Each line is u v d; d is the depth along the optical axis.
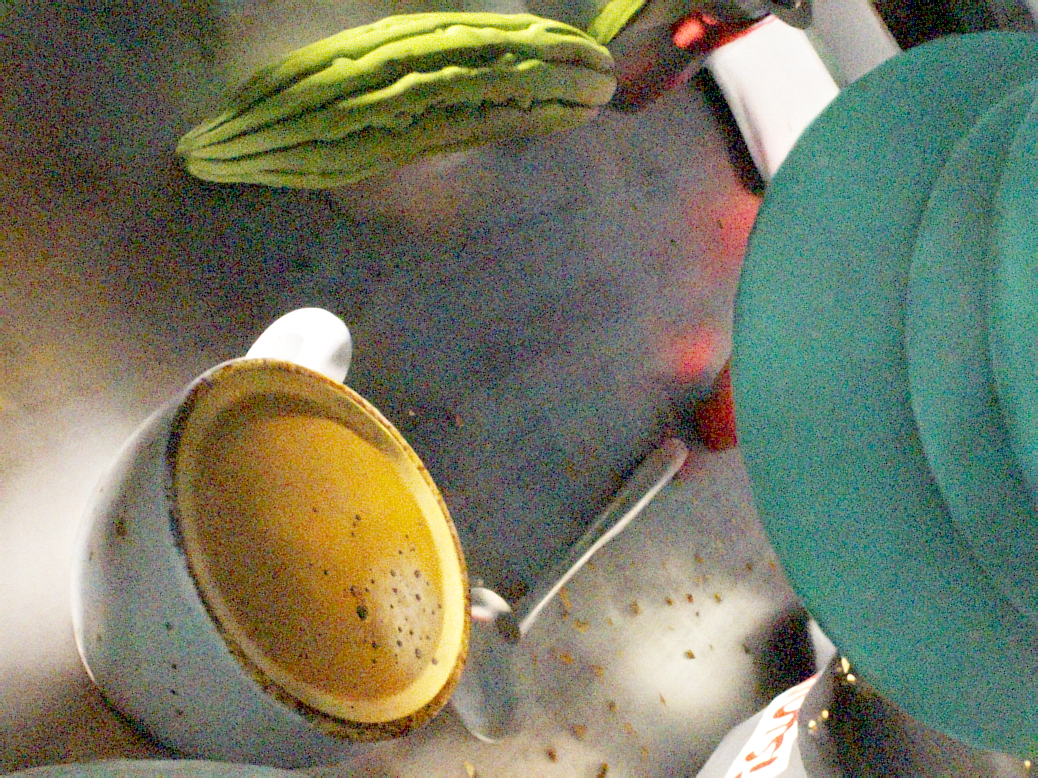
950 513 0.055
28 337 0.269
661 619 0.391
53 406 0.266
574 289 0.437
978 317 0.054
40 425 0.262
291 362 0.250
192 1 0.356
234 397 0.237
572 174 0.471
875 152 0.061
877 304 0.059
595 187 0.479
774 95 0.640
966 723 0.061
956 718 0.061
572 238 0.451
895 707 0.368
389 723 0.229
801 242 0.060
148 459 0.220
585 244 0.455
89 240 0.292
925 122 0.062
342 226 0.361
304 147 0.325
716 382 0.461
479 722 0.312
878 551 0.059
